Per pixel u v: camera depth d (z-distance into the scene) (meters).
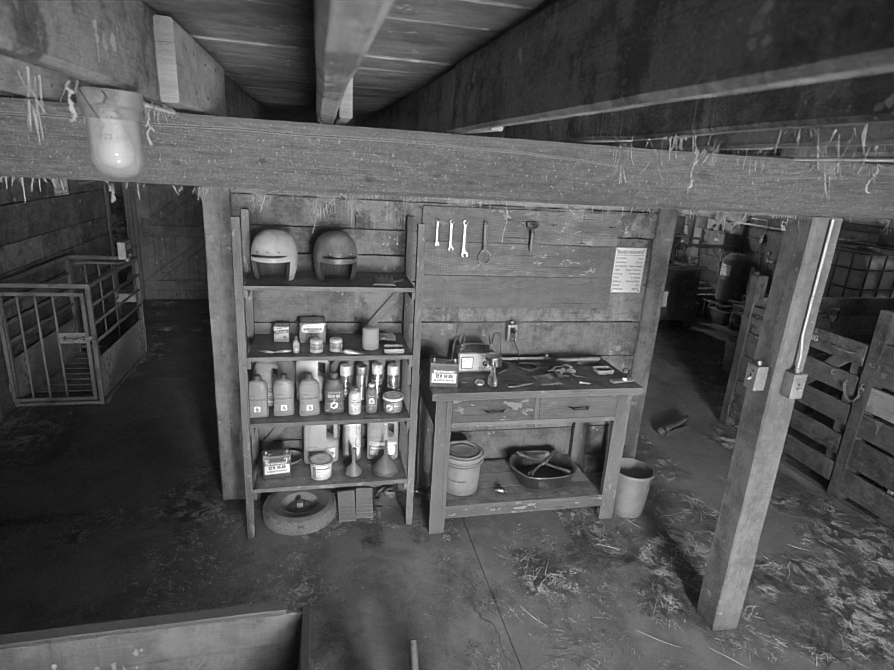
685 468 4.118
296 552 2.997
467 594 2.781
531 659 2.442
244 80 2.531
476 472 3.289
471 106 1.525
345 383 3.215
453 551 3.080
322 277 2.868
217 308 3.056
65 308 5.073
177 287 7.628
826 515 3.651
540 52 1.054
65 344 5.078
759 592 2.930
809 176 2.035
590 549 3.167
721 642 2.601
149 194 7.220
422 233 2.779
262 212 2.969
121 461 3.748
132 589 2.689
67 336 4.193
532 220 3.279
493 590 2.816
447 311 3.359
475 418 3.047
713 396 5.513
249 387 2.904
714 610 2.645
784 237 2.226
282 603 1.602
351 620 2.584
